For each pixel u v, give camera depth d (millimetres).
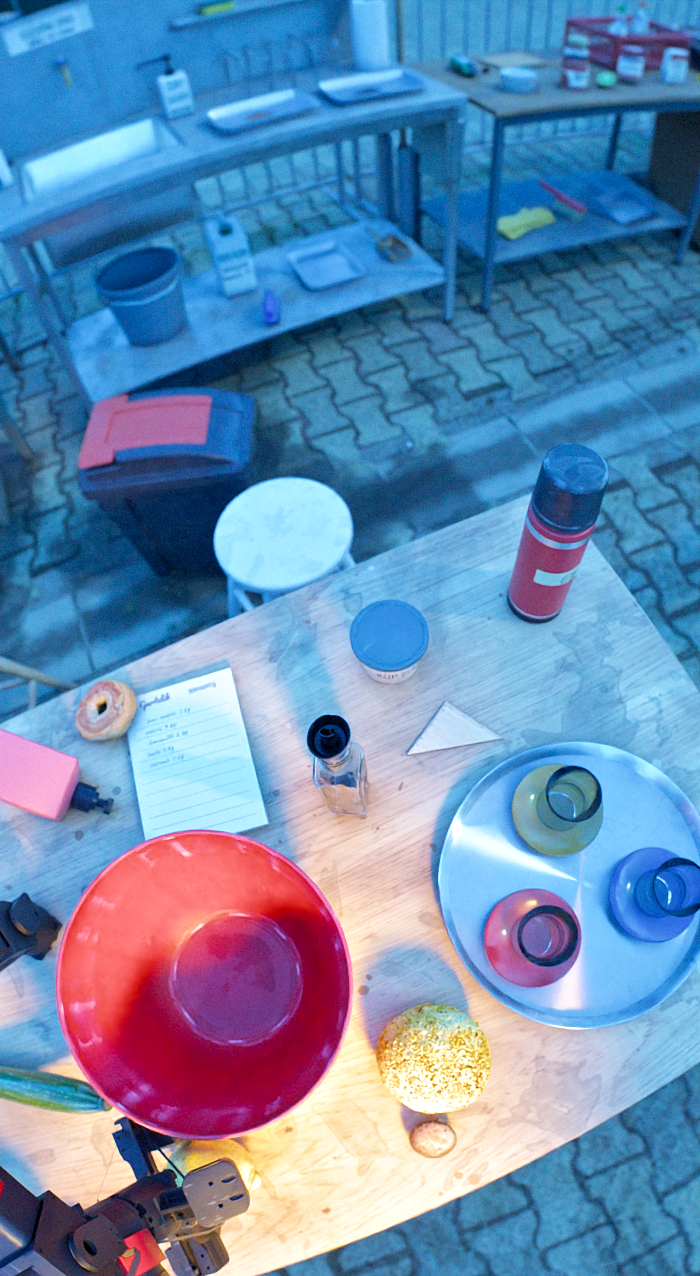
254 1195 561
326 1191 560
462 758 757
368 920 685
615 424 1986
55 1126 598
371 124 1491
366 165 2953
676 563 1737
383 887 699
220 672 816
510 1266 1040
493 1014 630
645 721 756
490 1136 574
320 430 2046
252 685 818
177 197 1549
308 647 835
